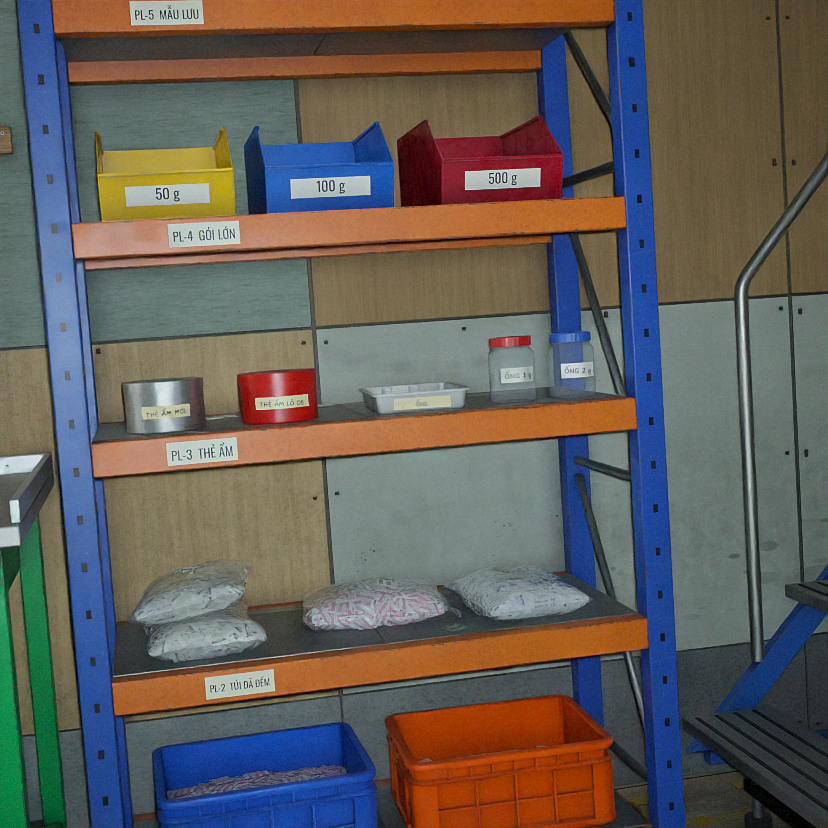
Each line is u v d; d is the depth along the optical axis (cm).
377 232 207.4
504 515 261.3
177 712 249.9
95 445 200.3
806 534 275.7
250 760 241.3
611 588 245.7
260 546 251.3
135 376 244.2
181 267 244.7
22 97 236.7
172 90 242.3
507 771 222.8
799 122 269.3
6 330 238.8
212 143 244.4
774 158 268.7
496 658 216.3
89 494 200.6
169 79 238.1
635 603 268.5
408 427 210.6
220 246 202.4
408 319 254.5
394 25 206.0
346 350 252.3
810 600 246.6
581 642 219.3
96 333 242.2
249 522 250.5
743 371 251.8
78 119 239.1
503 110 255.9
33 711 237.1
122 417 244.2
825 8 268.9
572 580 254.5
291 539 252.4
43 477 218.4
